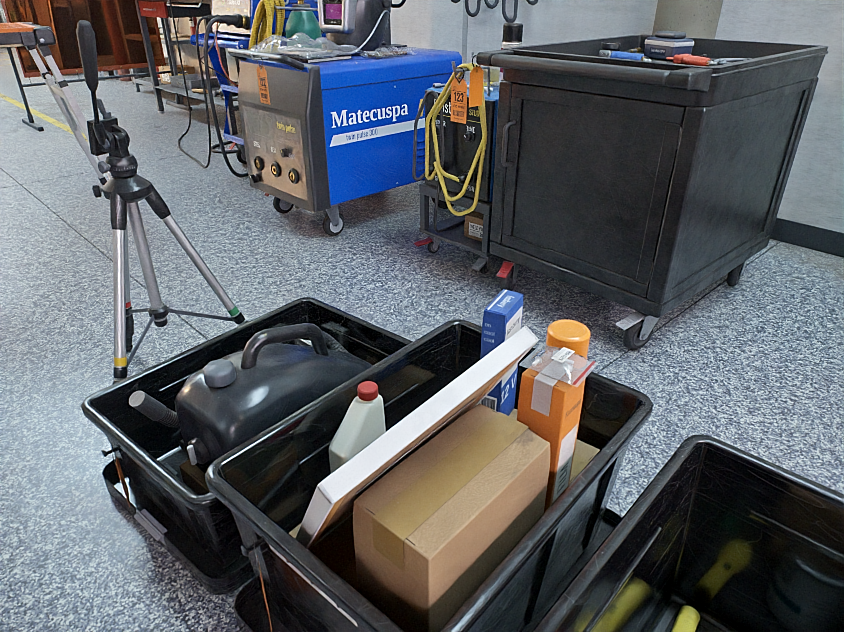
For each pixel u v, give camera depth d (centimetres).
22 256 227.8
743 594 91.6
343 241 240.0
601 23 262.2
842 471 126.6
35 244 238.2
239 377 106.0
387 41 272.2
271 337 109.8
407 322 182.7
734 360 163.8
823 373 158.3
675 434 137.1
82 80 444.8
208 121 307.8
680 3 211.6
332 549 90.4
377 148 238.0
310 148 216.1
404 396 109.7
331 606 73.5
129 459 112.8
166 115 469.9
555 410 79.3
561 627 63.9
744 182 165.9
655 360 163.9
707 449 88.7
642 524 77.0
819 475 125.6
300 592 79.8
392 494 69.7
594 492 93.2
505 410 105.7
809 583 84.2
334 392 97.1
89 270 216.5
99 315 187.1
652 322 164.3
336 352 130.8
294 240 241.1
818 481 124.1
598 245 164.3
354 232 248.6
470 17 311.9
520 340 70.3
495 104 182.5
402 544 64.2
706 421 141.1
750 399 148.5
